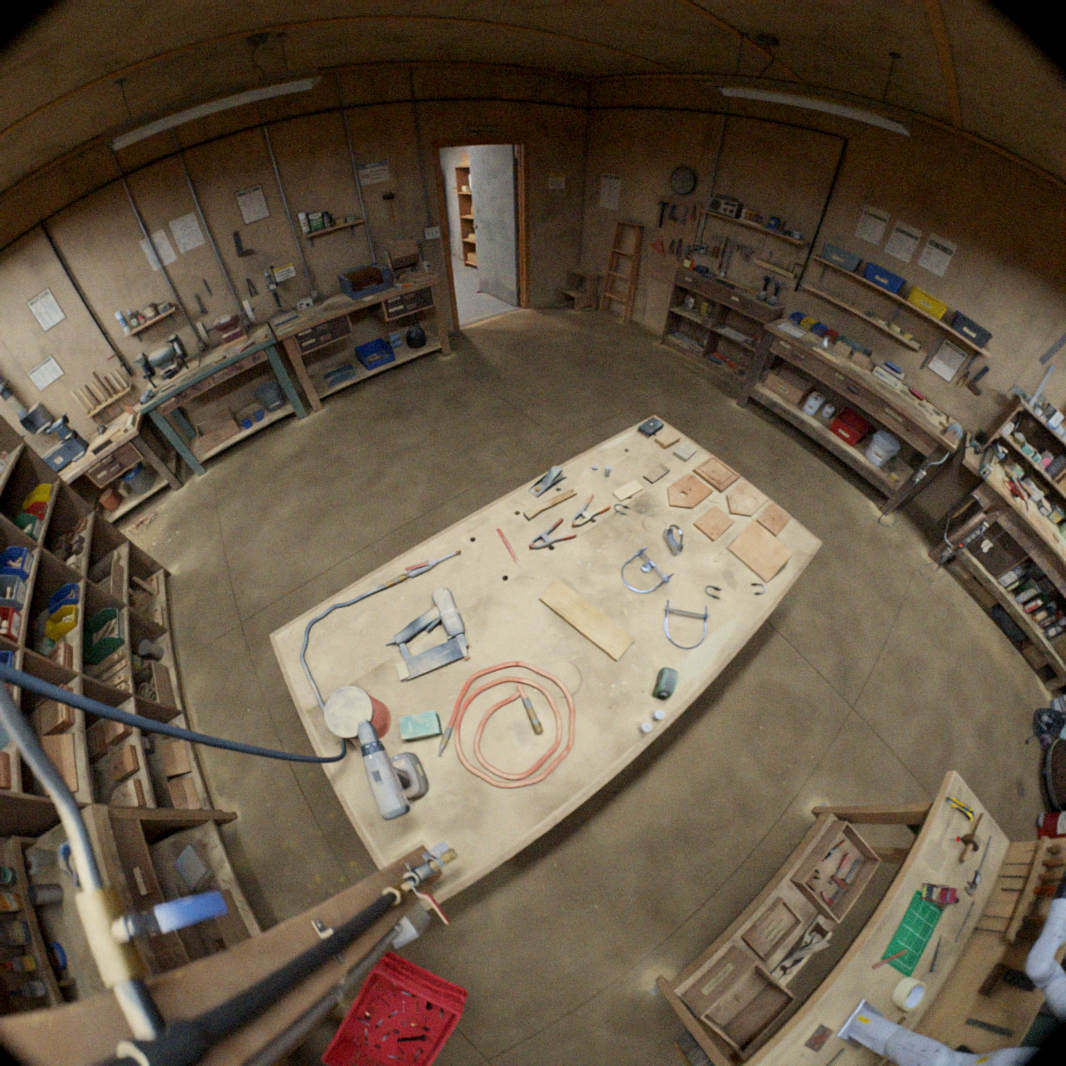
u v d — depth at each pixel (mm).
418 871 533
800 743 1558
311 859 1296
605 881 1279
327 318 2623
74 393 1831
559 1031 864
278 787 1480
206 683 1760
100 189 1092
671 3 712
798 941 891
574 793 833
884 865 1102
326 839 1365
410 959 1063
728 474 1430
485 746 906
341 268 2822
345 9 693
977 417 1736
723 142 2071
